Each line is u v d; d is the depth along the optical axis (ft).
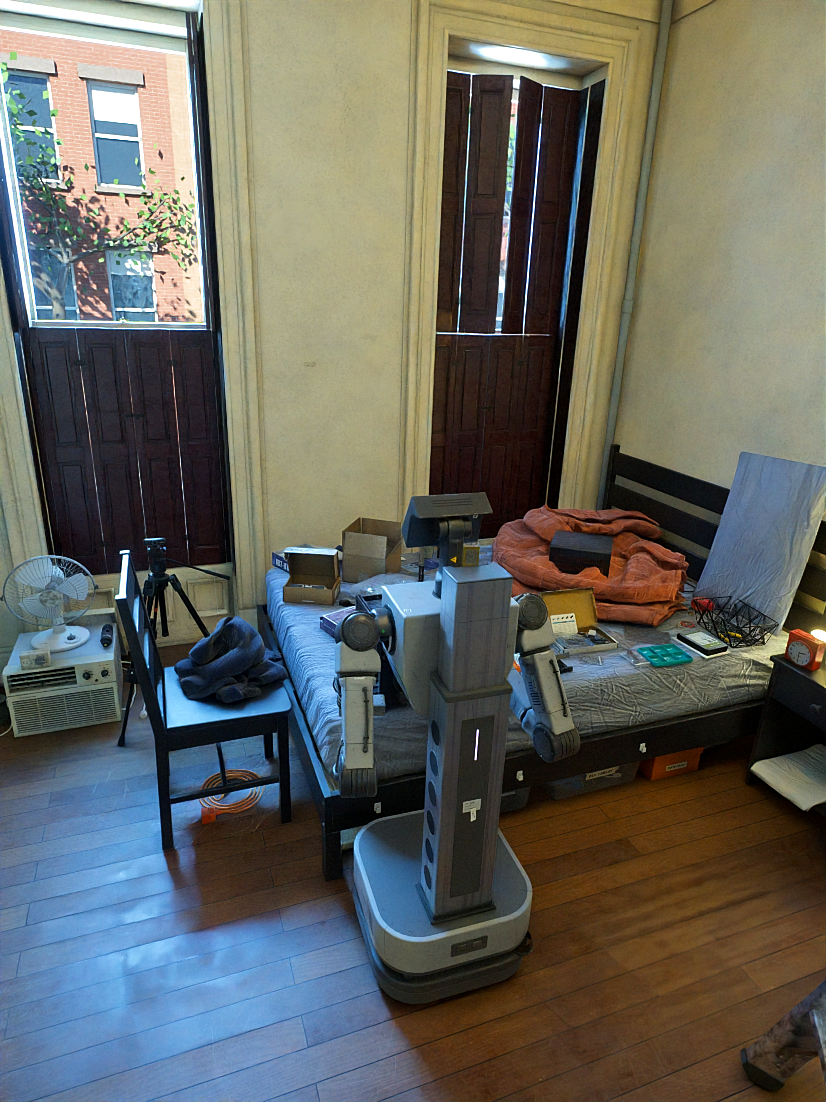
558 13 9.840
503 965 5.814
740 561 8.905
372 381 10.715
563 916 6.701
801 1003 5.005
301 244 9.697
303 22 8.818
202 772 8.563
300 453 10.706
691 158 10.226
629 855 7.476
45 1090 5.103
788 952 6.399
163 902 6.713
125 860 7.196
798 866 7.401
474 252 11.170
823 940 6.533
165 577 9.229
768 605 8.532
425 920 5.620
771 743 8.529
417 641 5.112
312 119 9.221
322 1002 5.807
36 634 9.866
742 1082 5.305
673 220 10.683
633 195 11.170
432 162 9.894
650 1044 5.558
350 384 10.612
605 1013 5.791
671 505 11.295
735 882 7.166
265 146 9.138
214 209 9.167
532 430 12.750
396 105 9.517
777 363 9.133
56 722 9.271
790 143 8.664
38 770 8.504
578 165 11.199
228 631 7.722
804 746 8.793
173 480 10.824
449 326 11.525
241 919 6.557
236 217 9.246
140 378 10.190
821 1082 5.322
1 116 8.917
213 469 10.981
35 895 6.745
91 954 6.162
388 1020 5.678
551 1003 5.860
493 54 10.052
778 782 8.117
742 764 9.045
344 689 5.179
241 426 10.217
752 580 8.723
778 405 9.176
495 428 12.500
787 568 8.359
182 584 11.387
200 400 10.561
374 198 9.825
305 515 11.079
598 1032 5.637
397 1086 5.203
